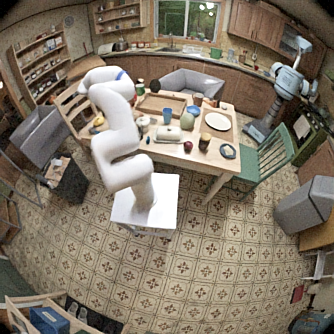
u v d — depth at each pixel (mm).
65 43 1215
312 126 1172
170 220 639
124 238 1200
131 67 2027
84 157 1689
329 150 890
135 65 1983
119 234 1217
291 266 933
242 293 877
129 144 404
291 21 548
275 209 1350
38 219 1180
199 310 820
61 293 709
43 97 1546
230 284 951
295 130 1543
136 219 636
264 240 1165
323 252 724
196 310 822
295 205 953
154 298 898
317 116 1188
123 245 1162
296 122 1502
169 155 788
